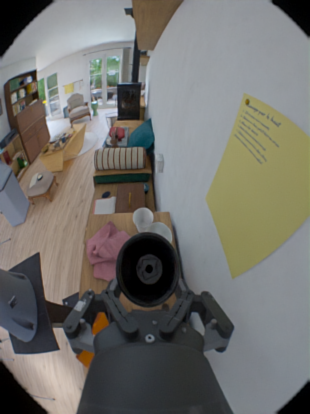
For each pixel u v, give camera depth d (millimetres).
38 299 226
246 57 83
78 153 2058
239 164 152
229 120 159
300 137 55
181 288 132
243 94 116
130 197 830
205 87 207
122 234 410
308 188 56
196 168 294
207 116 221
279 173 89
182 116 361
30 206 1239
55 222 1214
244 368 85
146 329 74
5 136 831
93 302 99
